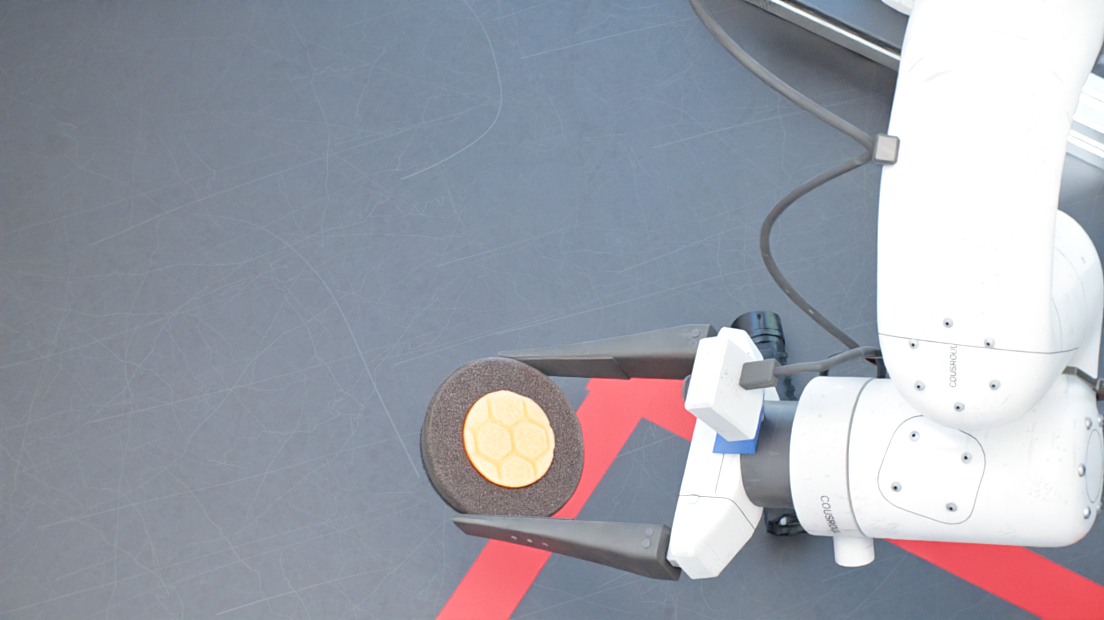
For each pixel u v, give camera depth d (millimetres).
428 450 1035
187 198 1361
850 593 1222
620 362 1048
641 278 1329
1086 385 927
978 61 828
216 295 1325
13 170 1373
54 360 1302
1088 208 1353
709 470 979
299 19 1433
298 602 1221
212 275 1332
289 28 1429
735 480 972
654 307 1318
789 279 1328
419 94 1401
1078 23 832
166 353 1304
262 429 1278
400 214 1354
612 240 1343
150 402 1287
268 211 1356
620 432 1275
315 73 1410
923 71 841
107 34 1428
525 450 1055
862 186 1362
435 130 1386
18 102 1401
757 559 1233
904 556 1233
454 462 1038
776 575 1228
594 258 1336
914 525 933
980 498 909
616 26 1428
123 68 1414
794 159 1373
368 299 1323
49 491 1258
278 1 1441
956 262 828
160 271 1334
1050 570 1227
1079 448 899
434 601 1221
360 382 1293
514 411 1059
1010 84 821
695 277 1329
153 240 1345
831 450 939
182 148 1381
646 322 1313
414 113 1393
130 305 1322
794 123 1387
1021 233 817
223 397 1289
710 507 969
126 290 1327
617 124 1387
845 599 1220
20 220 1354
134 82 1408
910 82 845
